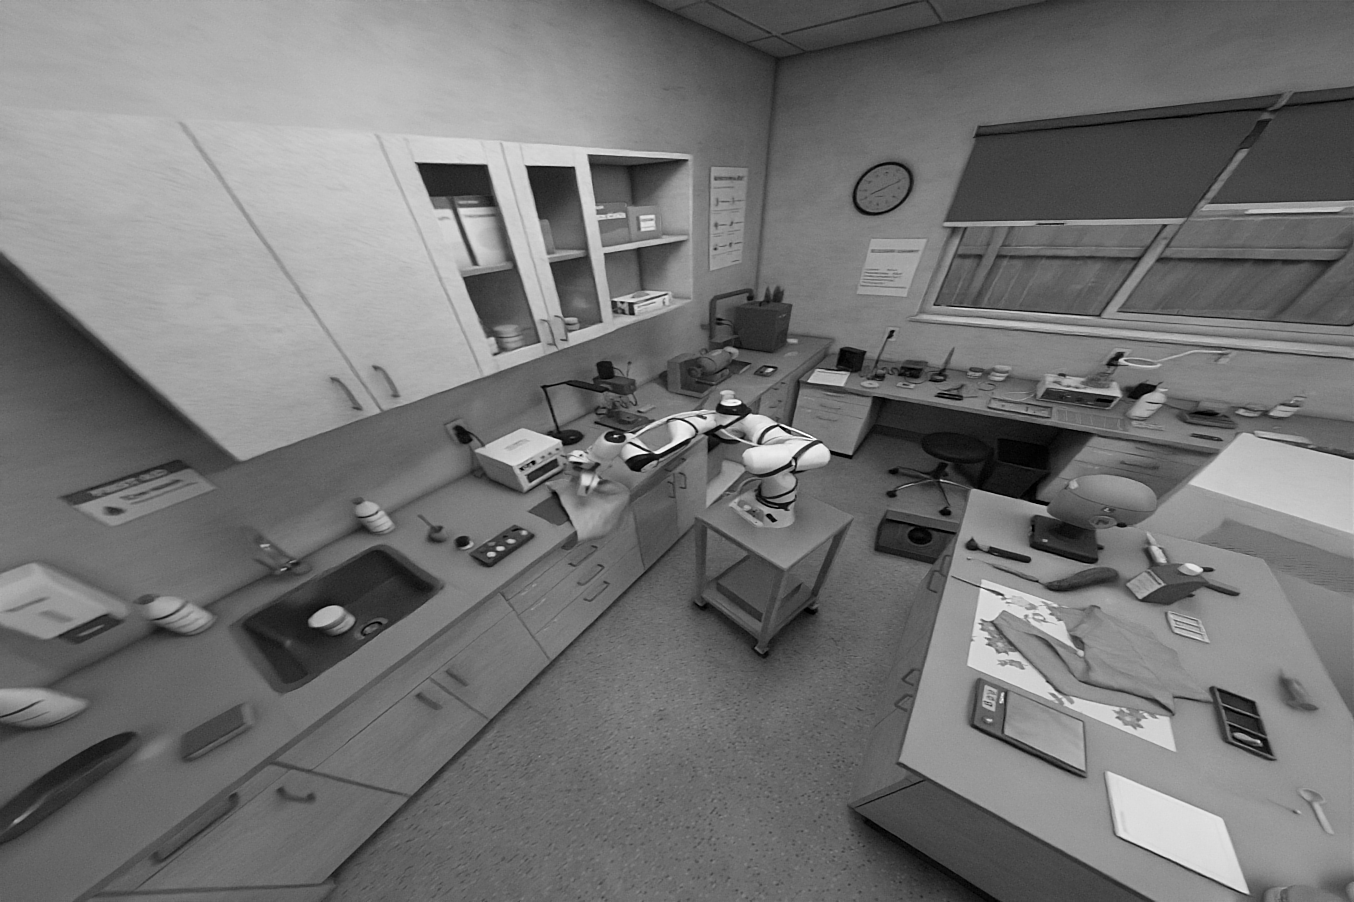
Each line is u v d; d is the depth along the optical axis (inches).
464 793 55.80
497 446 62.59
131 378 36.30
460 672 50.78
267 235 30.47
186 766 33.25
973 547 50.19
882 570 84.97
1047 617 42.44
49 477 34.96
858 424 108.72
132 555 40.86
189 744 33.67
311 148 30.46
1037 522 52.43
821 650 70.80
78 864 28.41
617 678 68.28
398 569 57.29
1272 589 44.07
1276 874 26.33
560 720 63.13
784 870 48.04
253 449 34.86
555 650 67.37
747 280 117.39
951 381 102.36
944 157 84.53
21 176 22.32
